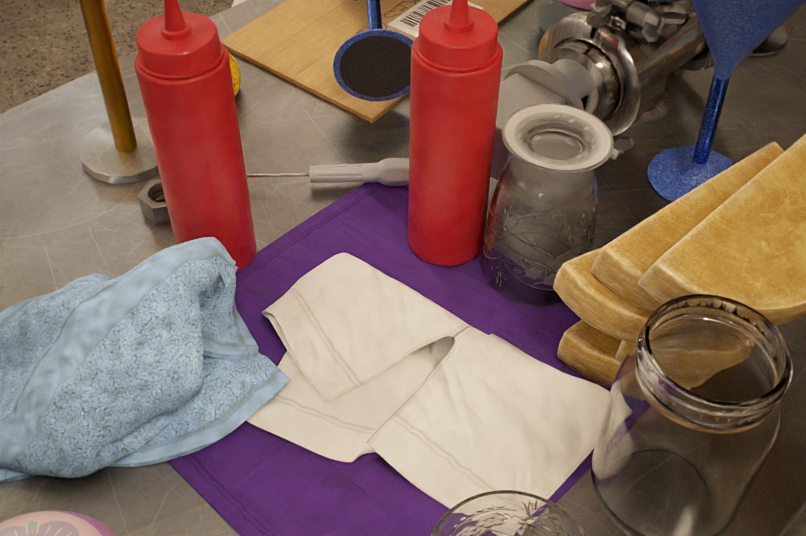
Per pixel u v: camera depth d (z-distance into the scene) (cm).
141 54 54.4
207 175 59.1
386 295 63.1
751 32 60.8
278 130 76.4
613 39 68.7
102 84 68.7
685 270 48.8
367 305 62.8
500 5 88.6
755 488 55.3
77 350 53.2
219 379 57.2
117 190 71.3
